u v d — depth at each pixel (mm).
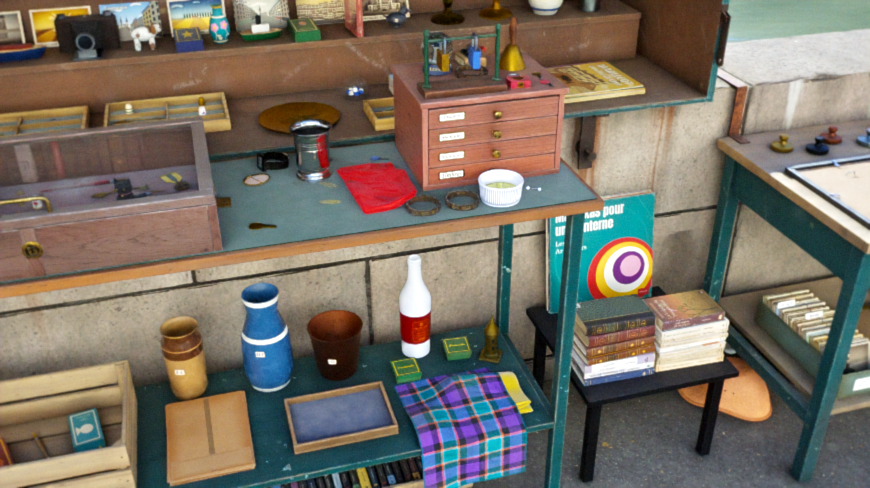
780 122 2441
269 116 2073
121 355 2210
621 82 2221
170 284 2150
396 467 2183
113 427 2011
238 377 2180
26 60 2048
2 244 1448
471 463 2016
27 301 2065
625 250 2438
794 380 2304
